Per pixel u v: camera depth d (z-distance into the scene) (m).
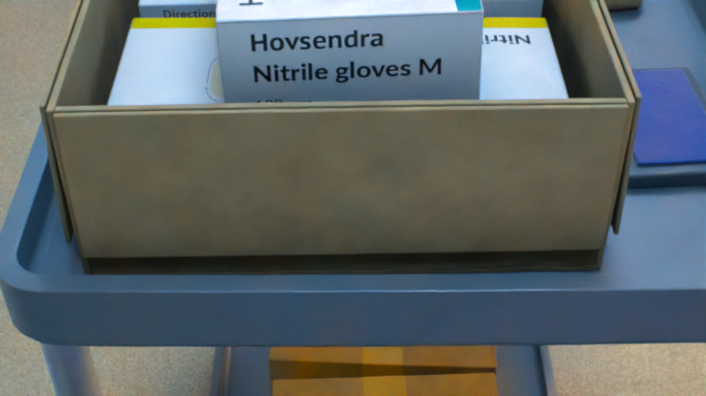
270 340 0.537
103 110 0.483
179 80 0.567
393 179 0.505
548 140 0.492
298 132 0.487
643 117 0.636
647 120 0.633
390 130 0.487
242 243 0.530
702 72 0.696
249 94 0.512
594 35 0.544
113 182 0.504
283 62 0.501
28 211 0.559
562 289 0.512
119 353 1.573
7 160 1.925
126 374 1.543
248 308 0.521
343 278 0.519
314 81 0.510
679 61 0.706
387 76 0.511
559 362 1.553
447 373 1.213
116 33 0.624
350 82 0.511
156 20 0.613
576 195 0.513
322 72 0.506
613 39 0.526
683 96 0.652
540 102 0.484
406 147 0.493
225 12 0.488
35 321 0.530
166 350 1.578
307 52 0.498
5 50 2.206
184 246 0.531
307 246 0.532
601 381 1.524
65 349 0.563
